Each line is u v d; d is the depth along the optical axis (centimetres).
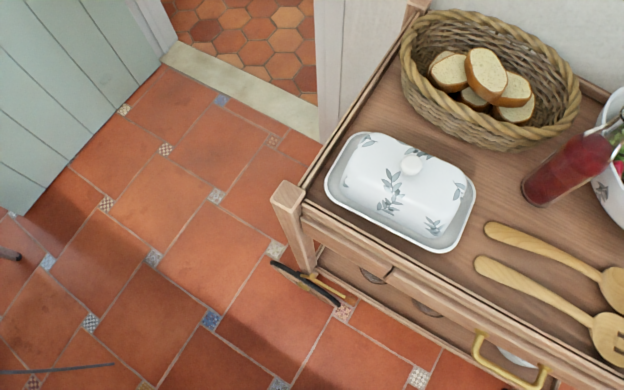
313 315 114.2
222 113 146.1
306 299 116.2
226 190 132.4
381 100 52.6
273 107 146.6
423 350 109.0
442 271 42.5
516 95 46.6
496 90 44.7
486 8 57.4
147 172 136.3
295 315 114.4
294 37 161.7
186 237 125.6
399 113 51.6
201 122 144.7
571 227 44.1
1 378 105.7
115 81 139.0
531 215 44.9
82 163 138.9
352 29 79.3
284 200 43.5
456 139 49.6
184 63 157.7
